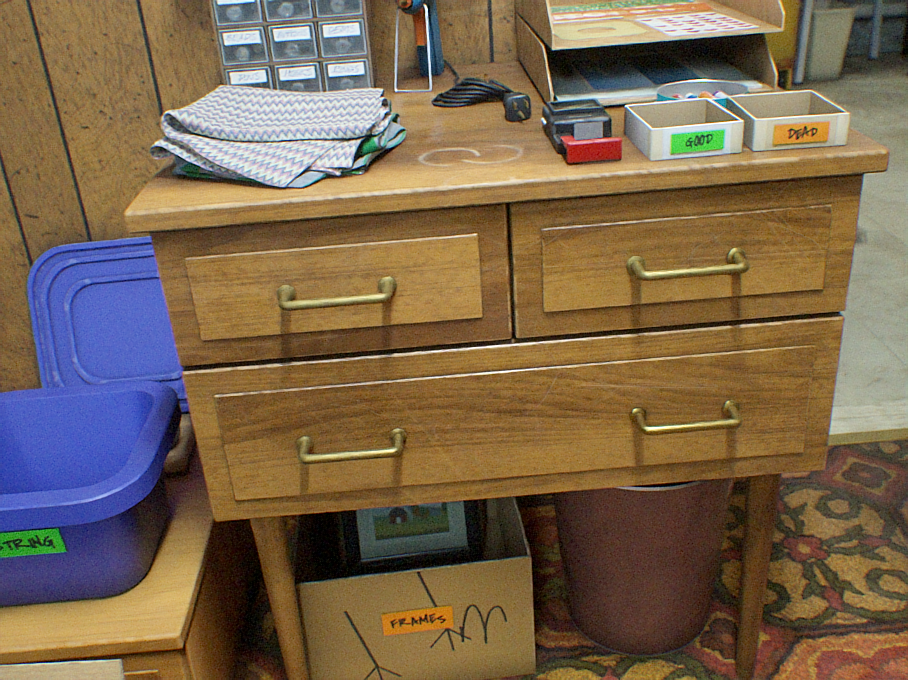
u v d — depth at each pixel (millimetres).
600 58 1275
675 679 1231
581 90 1099
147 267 1439
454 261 879
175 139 889
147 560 1132
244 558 1411
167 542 1195
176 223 840
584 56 1287
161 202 852
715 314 921
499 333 919
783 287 908
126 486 1017
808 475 1607
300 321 900
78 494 1006
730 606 1343
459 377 935
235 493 985
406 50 1351
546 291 898
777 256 893
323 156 887
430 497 1003
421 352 925
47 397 1209
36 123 1373
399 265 878
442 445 970
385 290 864
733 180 847
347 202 839
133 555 1098
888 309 2149
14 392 1227
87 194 1424
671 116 942
